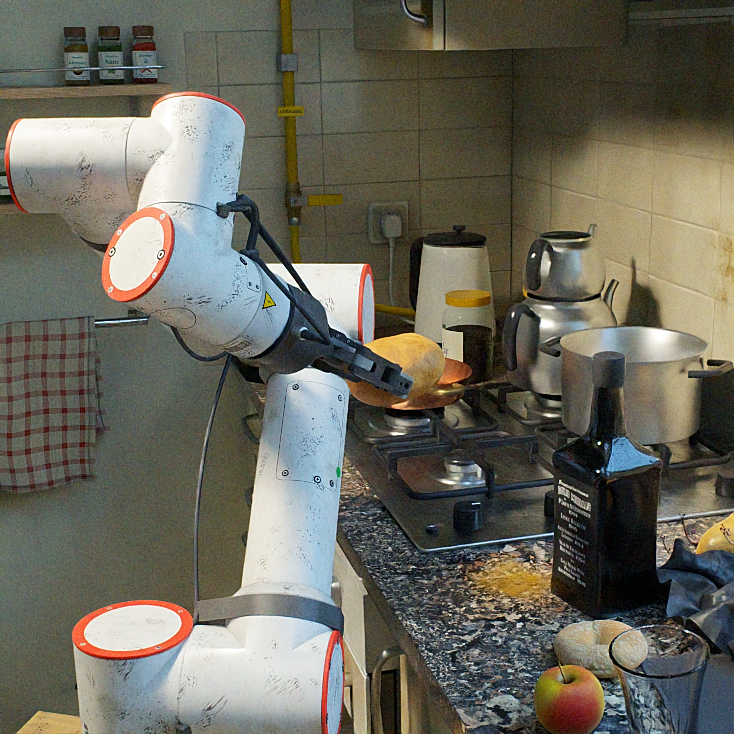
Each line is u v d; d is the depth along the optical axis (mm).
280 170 2356
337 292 1316
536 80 2318
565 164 2223
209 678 1130
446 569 1359
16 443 2260
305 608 1160
